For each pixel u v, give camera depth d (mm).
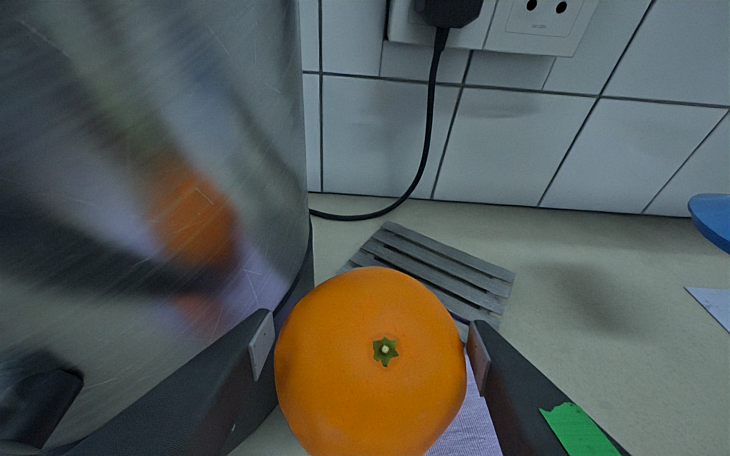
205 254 99
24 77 52
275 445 198
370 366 93
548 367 252
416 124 353
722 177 393
